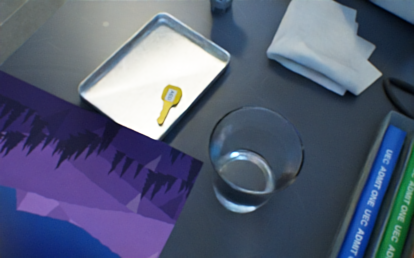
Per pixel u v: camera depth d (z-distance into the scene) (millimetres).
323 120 489
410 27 565
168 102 476
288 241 423
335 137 481
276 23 549
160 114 469
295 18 532
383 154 455
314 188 451
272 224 430
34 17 1648
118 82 487
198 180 444
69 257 397
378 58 537
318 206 442
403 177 449
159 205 428
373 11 572
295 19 531
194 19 540
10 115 459
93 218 416
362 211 425
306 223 433
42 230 405
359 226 417
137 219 420
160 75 496
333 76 492
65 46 506
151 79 493
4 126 453
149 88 487
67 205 419
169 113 475
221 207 433
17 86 476
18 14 1648
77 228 409
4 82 476
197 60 510
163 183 439
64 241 402
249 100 493
